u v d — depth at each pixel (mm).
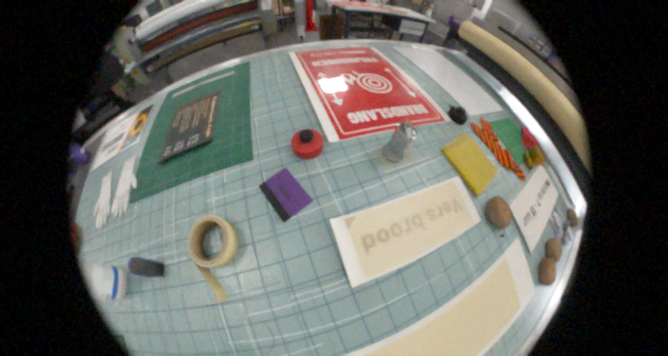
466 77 693
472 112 530
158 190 335
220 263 254
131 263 195
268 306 254
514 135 505
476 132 470
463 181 383
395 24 1835
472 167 391
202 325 220
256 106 474
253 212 331
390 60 662
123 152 396
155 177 352
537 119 773
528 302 226
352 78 555
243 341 218
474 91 624
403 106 497
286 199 341
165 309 218
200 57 2684
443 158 412
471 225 329
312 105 476
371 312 256
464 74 709
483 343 202
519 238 310
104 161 373
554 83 359
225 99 491
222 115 454
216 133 420
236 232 309
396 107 491
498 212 307
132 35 824
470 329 223
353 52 675
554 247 255
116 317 170
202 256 265
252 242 304
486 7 584
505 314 224
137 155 389
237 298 255
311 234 318
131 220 293
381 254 303
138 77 1154
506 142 474
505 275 269
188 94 523
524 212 345
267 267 286
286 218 323
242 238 306
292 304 259
